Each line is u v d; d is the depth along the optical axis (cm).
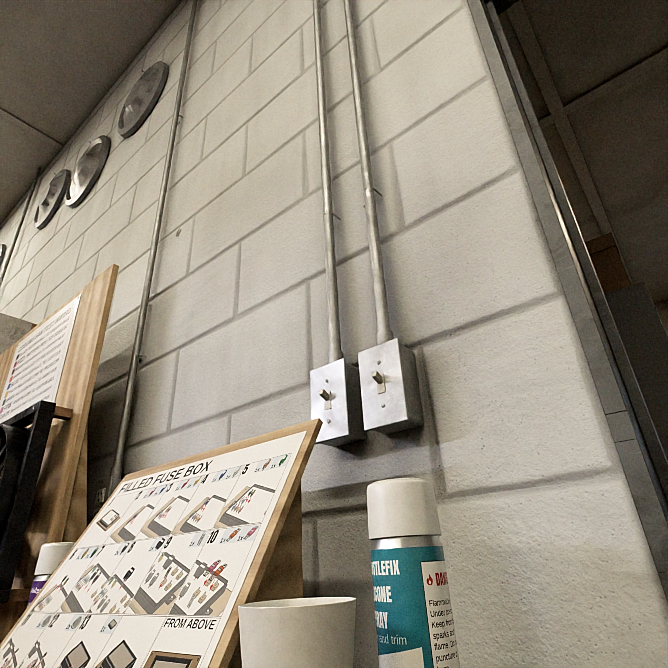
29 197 278.0
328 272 74.5
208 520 51.0
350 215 81.0
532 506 46.8
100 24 217.3
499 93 68.1
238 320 92.9
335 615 29.6
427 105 77.6
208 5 179.8
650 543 39.8
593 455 44.8
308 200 90.8
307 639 28.4
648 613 38.5
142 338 118.4
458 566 49.5
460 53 76.6
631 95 165.4
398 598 36.1
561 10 138.4
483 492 50.7
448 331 60.3
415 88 81.1
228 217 110.2
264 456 54.4
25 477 85.3
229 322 95.1
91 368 98.9
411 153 76.2
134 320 125.4
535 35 144.6
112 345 129.3
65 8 210.5
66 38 222.1
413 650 34.3
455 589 48.9
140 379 111.5
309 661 28.0
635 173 199.8
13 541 80.8
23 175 295.2
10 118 257.4
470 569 48.6
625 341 146.0
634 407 50.2
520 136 63.0
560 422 47.7
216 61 152.6
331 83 100.2
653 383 137.4
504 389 52.7
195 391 94.2
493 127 66.7
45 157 283.6
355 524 59.5
